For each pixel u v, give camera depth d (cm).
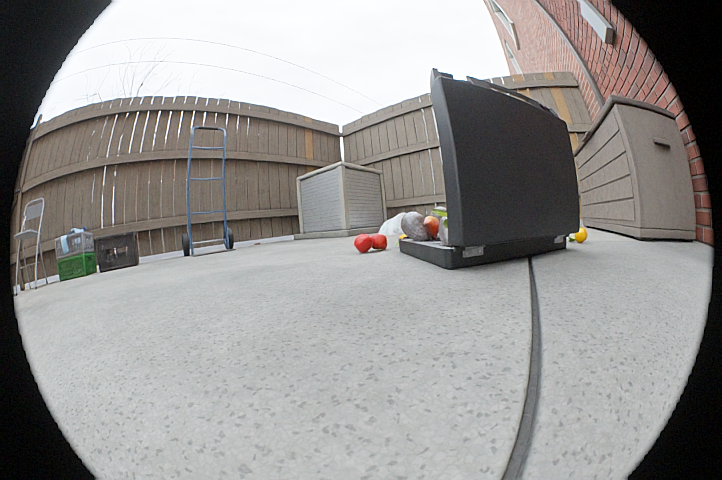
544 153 34.5
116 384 6.4
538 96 148.7
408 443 7.1
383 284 35.2
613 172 48.5
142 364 10.5
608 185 57.3
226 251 158.7
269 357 15.4
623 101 21.3
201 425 7.0
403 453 6.6
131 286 40.2
